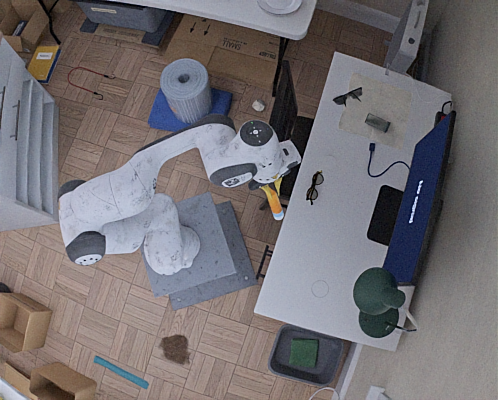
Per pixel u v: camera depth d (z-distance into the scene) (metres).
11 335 1.874
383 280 0.999
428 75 2.171
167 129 2.270
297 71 2.383
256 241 2.158
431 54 2.196
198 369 2.004
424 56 2.293
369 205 1.447
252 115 2.318
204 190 2.219
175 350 2.025
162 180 2.232
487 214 1.079
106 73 2.388
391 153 1.491
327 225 1.431
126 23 2.226
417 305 1.405
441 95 1.539
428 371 1.095
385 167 1.479
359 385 1.681
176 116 2.149
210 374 1.998
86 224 0.852
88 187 0.827
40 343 1.959
